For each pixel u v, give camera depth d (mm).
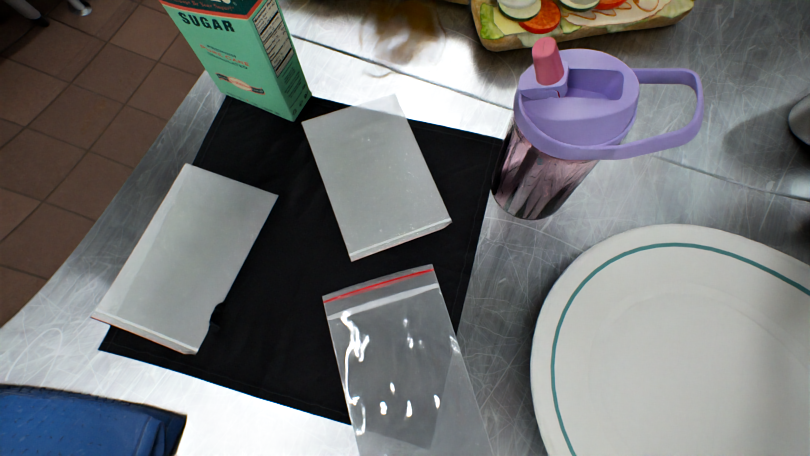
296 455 343
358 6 499
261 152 435
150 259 398
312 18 494
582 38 479
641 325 368
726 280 376
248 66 378
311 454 343
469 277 388
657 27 483
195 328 376
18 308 1298
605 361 358
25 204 1408
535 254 396
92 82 1566
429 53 474
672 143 268
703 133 437
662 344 362
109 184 1430
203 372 364
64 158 1463
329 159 431
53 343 376
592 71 279
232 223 409
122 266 397
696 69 463
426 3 499
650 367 356
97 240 406
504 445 344
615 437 339
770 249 375
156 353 370
